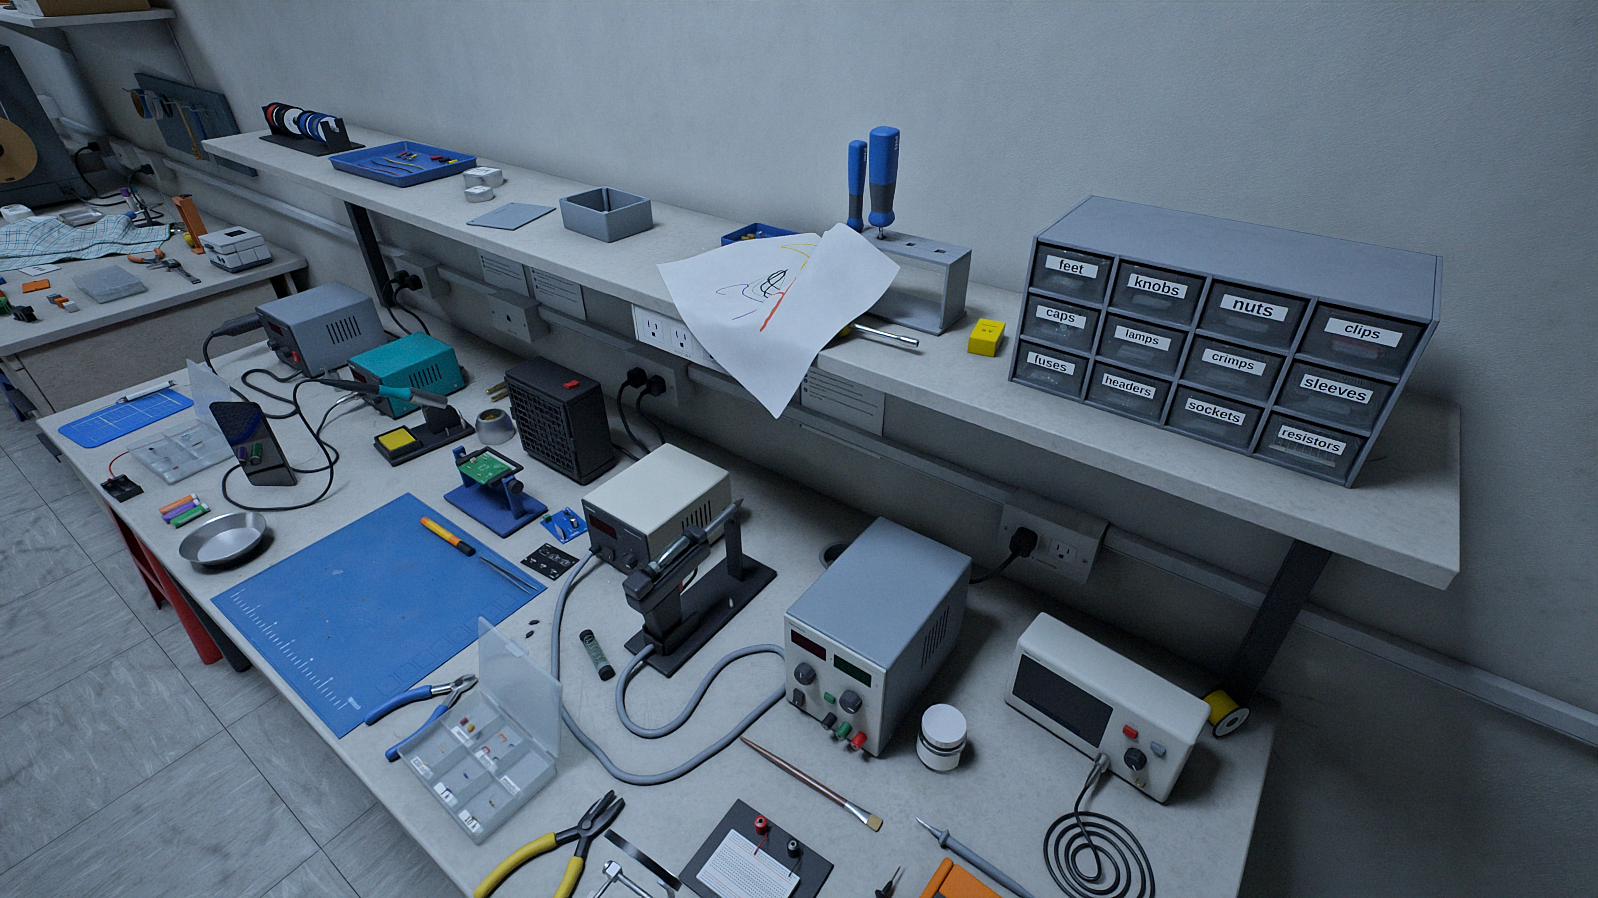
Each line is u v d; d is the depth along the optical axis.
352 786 1.566
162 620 1.945
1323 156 0.616
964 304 0.773
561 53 1.095
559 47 1.091
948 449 1.003
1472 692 0.727
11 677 1.798
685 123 1.014
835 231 0.774
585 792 0.788
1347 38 0.573
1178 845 0.740
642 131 1.069
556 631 0.958
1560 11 0.503
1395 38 0.557
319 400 1.446
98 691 1.764
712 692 0.890
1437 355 0.632
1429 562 0.481
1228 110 0.640
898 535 0.891
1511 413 0.620
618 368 1.392
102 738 1.661
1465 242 0.587
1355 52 0.574
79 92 2.634
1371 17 0.560
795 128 0.912
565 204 0.991
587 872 0.721
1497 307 0.594
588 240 0.979
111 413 1.405
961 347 0.726
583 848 0.731
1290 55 0.598
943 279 0.866
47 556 2.145
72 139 2.990
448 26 1.223
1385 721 0.811
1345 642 0.780
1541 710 0.697
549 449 1.222
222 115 1.920
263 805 1.533
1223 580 0.832
